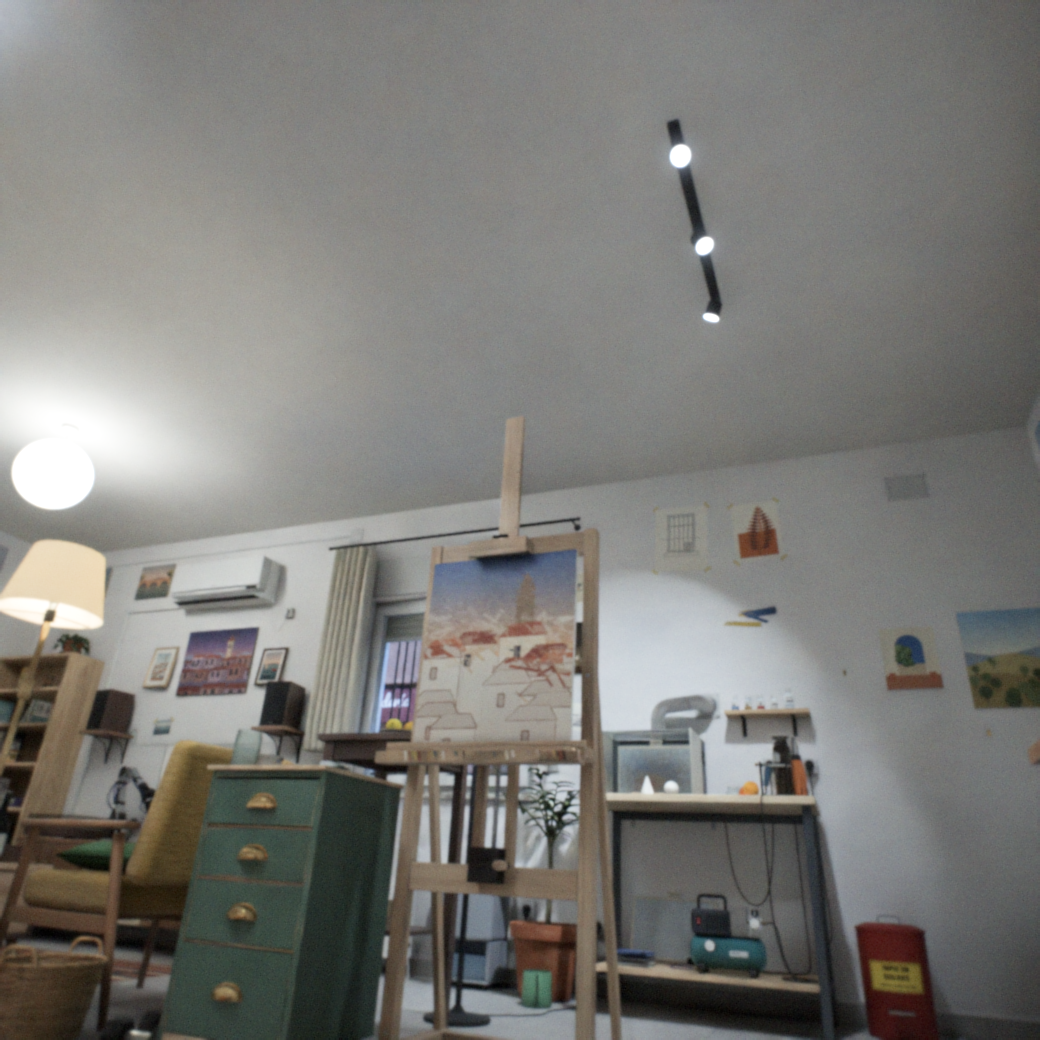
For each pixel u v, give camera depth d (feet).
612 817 12.825
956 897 10.647
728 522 14.239
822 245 9.582
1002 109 7.816
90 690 18.391
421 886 7.166
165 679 17.728
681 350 11.600
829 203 8.995
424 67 7.740
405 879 7.235
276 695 15.524
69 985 7.032
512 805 7.149
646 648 13.823
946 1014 10.153
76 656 18.153
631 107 8.019
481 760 6.849
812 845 9.938
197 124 8.476
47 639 20.025
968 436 13.233
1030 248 9.446
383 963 12.730
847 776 11.771
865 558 13.031
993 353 11.278
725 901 10.402
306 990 6.319
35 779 16.887
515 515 8.383
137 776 16.078
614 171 8.751
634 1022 9.788
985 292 10.165
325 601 17.057
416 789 7.575
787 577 13.398
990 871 10.625
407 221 9.585
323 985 6.523
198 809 8.830
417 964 13.003
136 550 20.164
